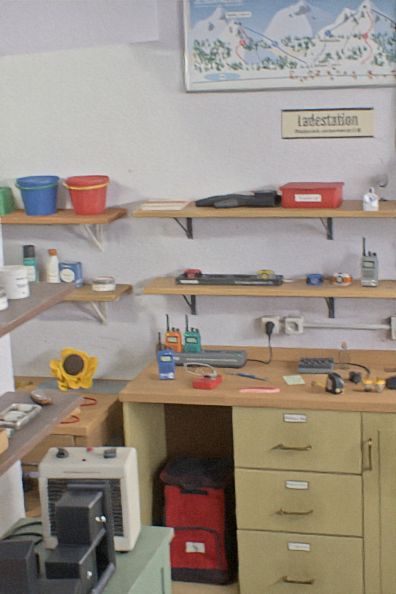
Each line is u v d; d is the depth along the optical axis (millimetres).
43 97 4632
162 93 4506
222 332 4667
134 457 3083
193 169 4544
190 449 4806
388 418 4093
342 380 4146
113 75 4539
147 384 4391
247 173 4493
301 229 4490
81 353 4698
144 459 4560
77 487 2920
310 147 4409
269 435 4220
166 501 4546
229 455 4768
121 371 4818
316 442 4181
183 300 4678
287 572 4327
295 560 4307
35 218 4510
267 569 4344
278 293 4362
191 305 4667
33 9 3342
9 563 2572
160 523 4776
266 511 4292
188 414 4773
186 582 4571
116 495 3010
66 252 4759
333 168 4405
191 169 4546
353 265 4471
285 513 4234
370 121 4327
